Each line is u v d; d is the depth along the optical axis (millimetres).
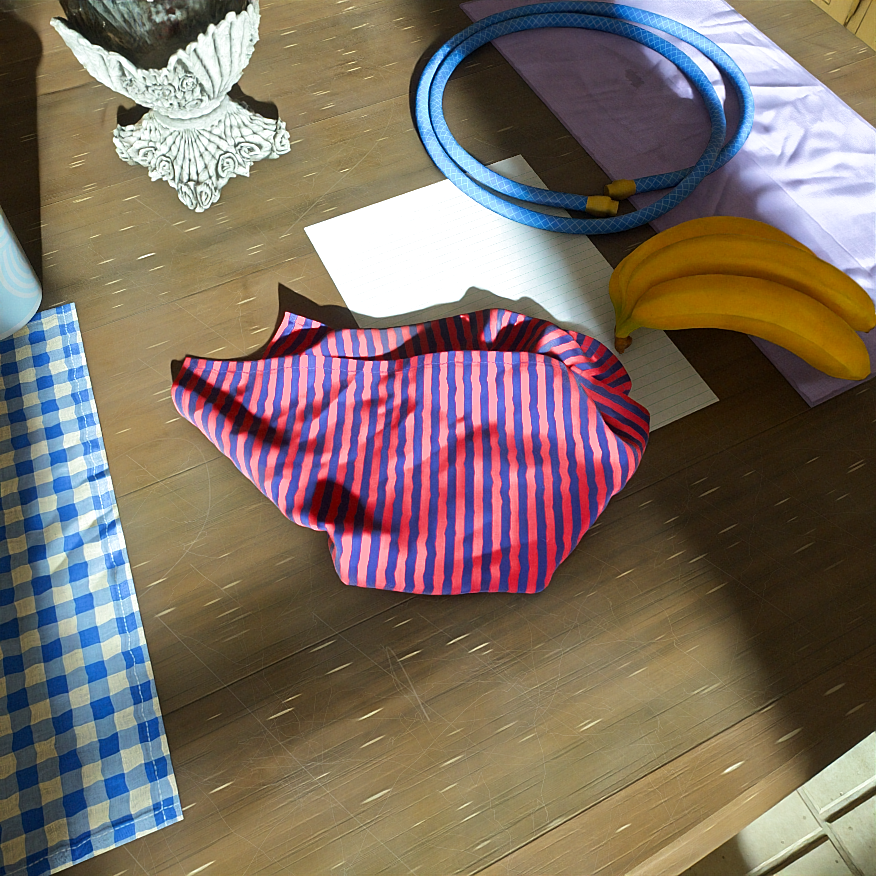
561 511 497
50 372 569
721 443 541
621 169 681
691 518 512
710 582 489
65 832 416
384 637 471
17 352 578
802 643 470
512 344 580
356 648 467
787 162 687
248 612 478
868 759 1135
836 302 519
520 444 525
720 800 425
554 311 600
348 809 423
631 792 427
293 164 685
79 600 481
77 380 565
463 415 537
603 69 754
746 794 428
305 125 712
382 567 472
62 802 423
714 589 487
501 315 581
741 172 680
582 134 705
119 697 451
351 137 704
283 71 752
